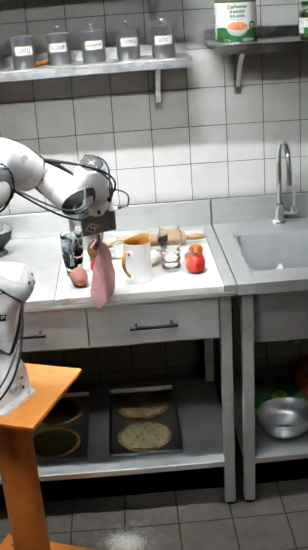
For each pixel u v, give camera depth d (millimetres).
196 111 2998
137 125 3006
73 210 2011
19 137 2998
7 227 2965
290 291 2643
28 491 2264
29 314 2524
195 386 3327
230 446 2769
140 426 3030
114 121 2996
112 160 3052
